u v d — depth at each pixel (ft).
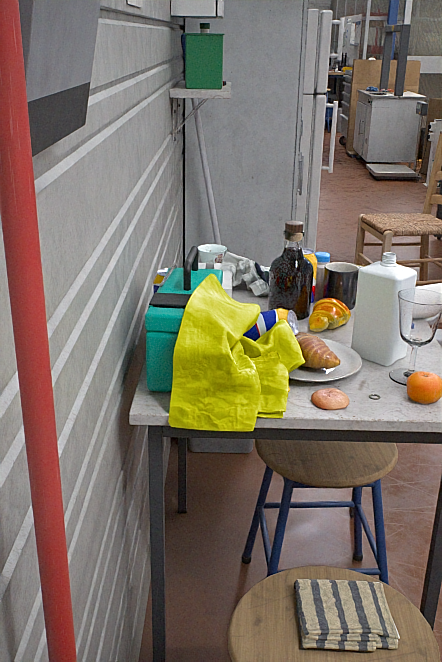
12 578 2.066
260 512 6.036
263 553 6.582
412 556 6.582
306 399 4.094
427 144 24.756
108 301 3.645
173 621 5.799
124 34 3.975
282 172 9.327
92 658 3.424
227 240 9.687
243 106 9.021
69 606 1.914
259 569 6.383
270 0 8.553
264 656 3.548
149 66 5.228
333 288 5.353
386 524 7.008
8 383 2.060
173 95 6.923
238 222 9.590
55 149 2.458
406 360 4.617
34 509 1.777
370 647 3.559
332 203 20.536
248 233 9.645
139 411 3.928
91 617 3.370
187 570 6.354
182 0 6.811
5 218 1.492
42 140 1.816
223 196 9.460
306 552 6.605
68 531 2.814
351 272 5.293
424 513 7.182
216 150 9.234
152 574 4.435
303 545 6.696
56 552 1.821
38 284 1.561
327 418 3.898
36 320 1.582
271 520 7.033
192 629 5.725
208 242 9.702
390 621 3.719
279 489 7.517
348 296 5.366
